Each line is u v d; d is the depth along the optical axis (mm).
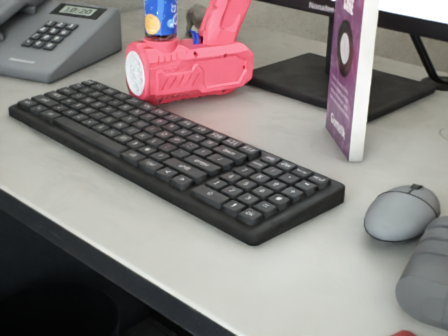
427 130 909
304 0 994
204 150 786
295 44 1262
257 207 675
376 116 934
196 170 744
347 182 772
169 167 758
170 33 929
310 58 1138
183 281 600
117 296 1681
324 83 1027
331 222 693
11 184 757
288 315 560
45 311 1436
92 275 1603
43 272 1499
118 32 1185
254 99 1004
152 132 831
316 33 1958
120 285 639
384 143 870
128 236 664
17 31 1144
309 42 1275
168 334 1729
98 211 707
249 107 975
